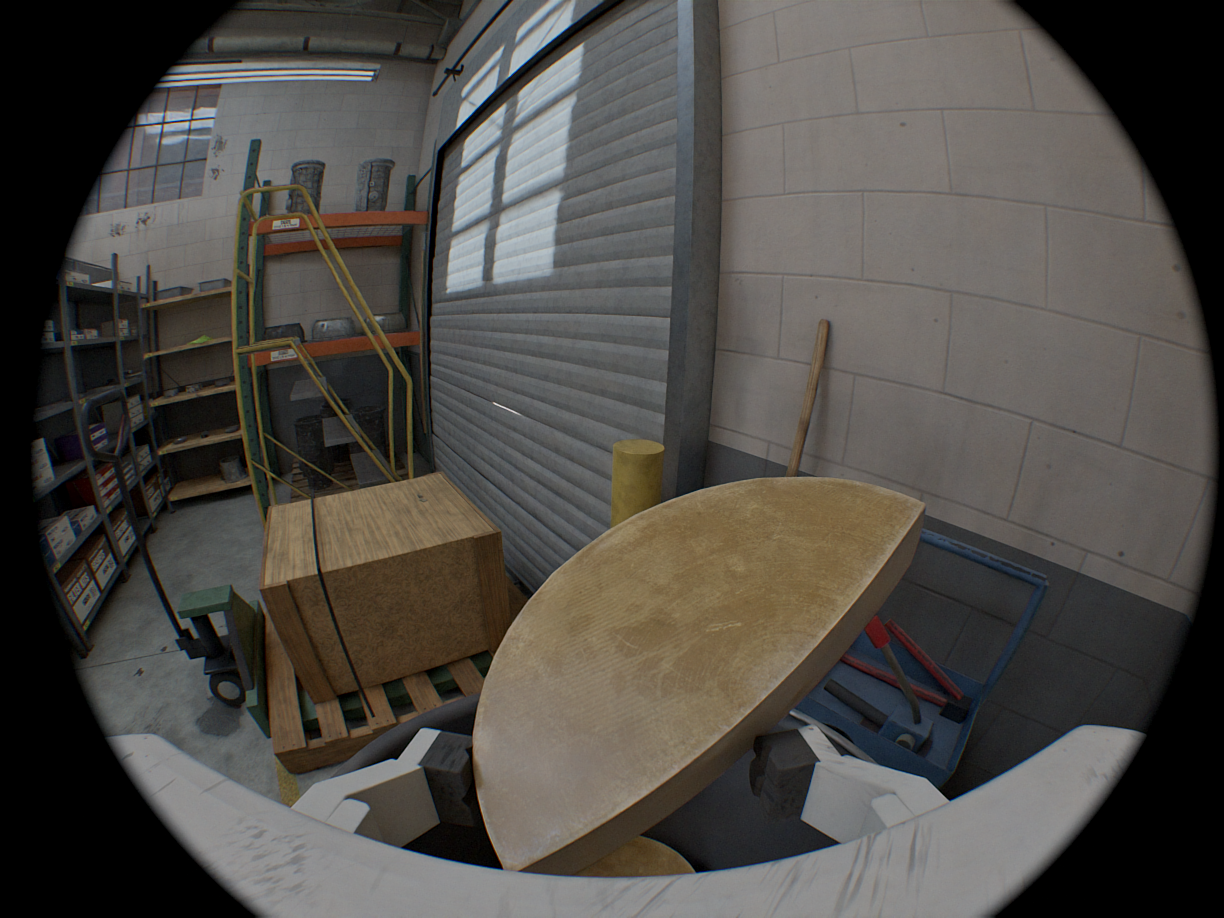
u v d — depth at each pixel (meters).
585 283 1.414
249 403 2.168
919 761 0.412
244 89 1.810
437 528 1.381
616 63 1.115
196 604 0.927
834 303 0.847
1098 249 0.365
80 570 0.896
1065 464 0.497
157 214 1.732
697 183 0.943
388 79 2.681
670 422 1.148
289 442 3.244
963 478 0.680
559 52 1.333
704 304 1.064
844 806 0.058
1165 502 0.322
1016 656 0.574
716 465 1.198
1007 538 0.606
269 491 2.879
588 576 0.114
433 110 2.914
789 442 1.006
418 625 1.292
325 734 0.946
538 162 1.551
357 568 1.117
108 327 1.412
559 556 1.799
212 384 2.589
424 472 3.569
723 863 0.241
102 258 1.468
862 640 0.721
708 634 0.090
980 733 0.618
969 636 0.671
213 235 2.203
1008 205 0.484
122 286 1.456
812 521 0.111
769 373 1.017
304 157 2.520
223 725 0.889
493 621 1.469
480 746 0.076
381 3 2.106
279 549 1.103
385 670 1.234
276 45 1.646
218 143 1.885
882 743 0.465
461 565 1.355
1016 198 0.466
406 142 3.099
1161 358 0.309
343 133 2.664
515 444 1.963
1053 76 0.300
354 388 3.572
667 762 0.068
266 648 1.211
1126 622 0.373
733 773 0.224
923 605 0.765
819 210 0.813
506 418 1.998
